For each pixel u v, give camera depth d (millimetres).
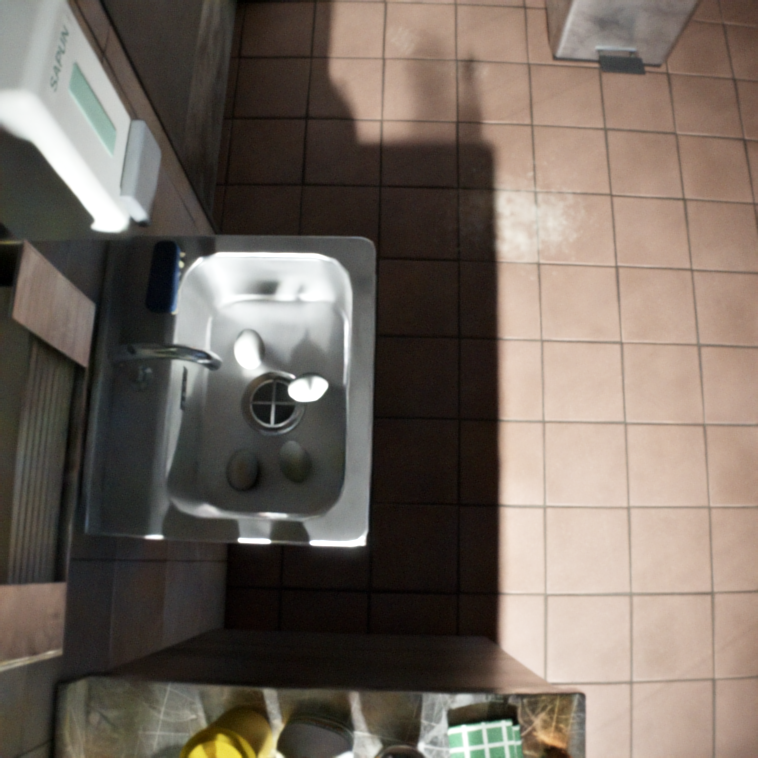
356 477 913
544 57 2043
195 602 1424
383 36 2060
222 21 1921
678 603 1701
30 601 474
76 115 538
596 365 1835
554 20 1938
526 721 827
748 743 1623
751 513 1749
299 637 1448
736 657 1670
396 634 1689
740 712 1640
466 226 1920
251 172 1958
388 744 770
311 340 1094
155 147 681
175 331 958
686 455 1782
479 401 1814
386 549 1733
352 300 966
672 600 1702
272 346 1092
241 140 1980
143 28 1309
